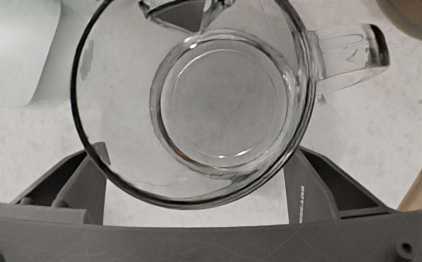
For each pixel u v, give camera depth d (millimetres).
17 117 221
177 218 192
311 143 178
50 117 214
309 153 113
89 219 59
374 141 171
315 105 178
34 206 57
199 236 51
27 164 217
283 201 180
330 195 84
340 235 51
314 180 93
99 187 114
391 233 50
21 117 220
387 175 168
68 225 51
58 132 212
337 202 109
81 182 95
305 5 181
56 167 101
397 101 169
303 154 117
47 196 101
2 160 223
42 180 97
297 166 111
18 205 57
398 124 168
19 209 56
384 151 169
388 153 169
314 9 180
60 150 211
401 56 169
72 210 57
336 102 176
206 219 189
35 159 216
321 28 179
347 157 174
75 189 90
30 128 218
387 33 171
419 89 166
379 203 93
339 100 176
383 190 168
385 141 169
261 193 183
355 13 175
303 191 102
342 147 174
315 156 111
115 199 201
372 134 171
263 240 50
